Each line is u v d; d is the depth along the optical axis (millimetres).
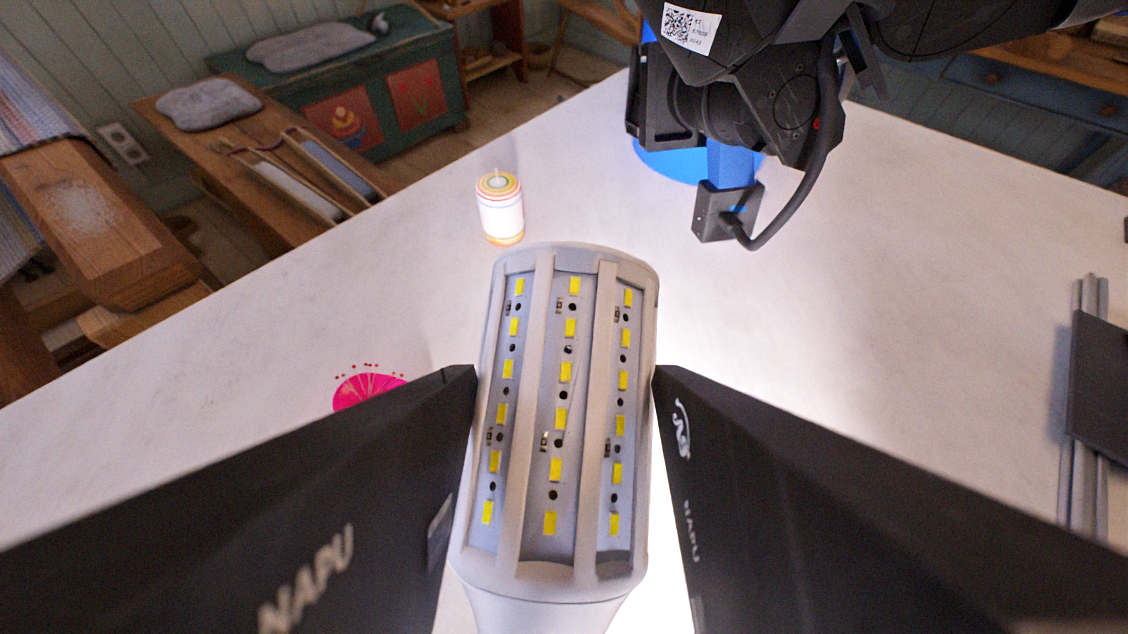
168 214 1779
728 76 208
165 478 329
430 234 510
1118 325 475
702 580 78
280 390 378
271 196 982
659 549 316
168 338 405
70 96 1419
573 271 115
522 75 2617
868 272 507
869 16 180
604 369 107
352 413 67
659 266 496
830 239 540
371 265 475
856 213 576
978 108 1892
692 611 84
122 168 1613
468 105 2390
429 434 79
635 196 575
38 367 558
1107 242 565
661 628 287
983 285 503
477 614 104
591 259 115
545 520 97
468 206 545
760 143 234
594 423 103
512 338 115
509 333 115
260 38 1728
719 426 70
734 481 63
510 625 97
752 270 500
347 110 1749
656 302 134
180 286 496
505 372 112
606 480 104
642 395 114
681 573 307
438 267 478
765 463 54
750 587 58
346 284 456
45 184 525
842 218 568
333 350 406
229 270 1610
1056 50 1281
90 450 339
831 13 174
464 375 106
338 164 1011
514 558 94
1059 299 495
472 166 598
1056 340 458
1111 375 401
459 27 2397
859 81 196
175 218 1672
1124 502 355
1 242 640
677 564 311
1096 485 343
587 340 110
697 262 503
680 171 585
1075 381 395
